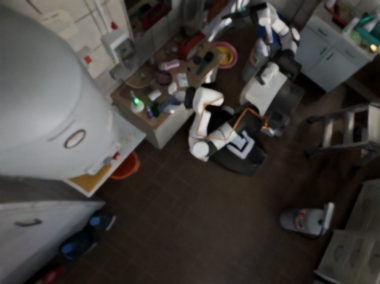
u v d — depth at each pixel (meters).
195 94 1.203
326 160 2.927
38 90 0.634
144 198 2.284
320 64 2.841
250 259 2.392
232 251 2.367
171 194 2.357
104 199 2.193
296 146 2.868
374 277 1.832
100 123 0.904
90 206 1.885
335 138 3.048
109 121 1.001
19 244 1.398
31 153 0.699
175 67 1.849
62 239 1.871
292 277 2.453
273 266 2.432
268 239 2.490
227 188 2.516
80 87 0.710
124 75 1.489
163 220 2.277
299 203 2.686
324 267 2.397
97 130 0.896
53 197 1.371
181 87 1.818
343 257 2.247
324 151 2.651
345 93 3.287
